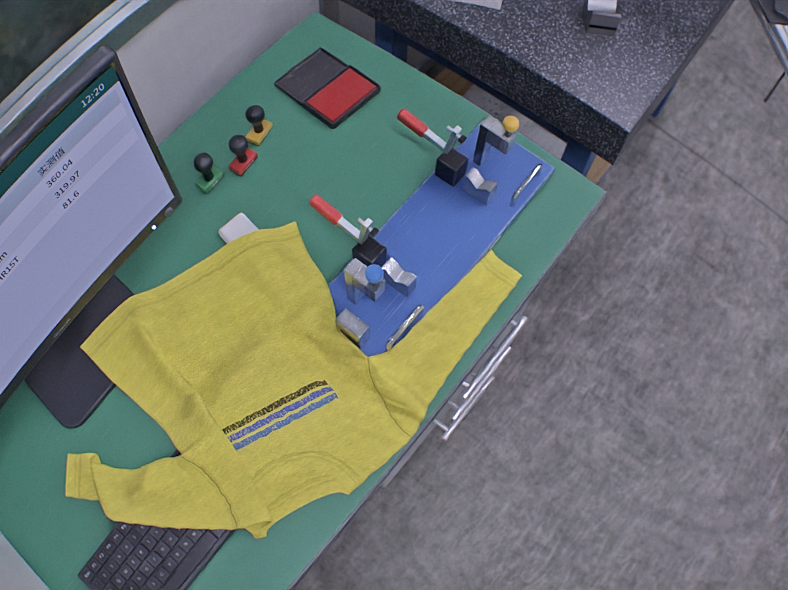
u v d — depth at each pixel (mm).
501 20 1099
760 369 1793
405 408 912
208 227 1008
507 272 1010
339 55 1147
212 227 1008
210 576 820
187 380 916
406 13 1139
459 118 1110
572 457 1674
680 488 1656
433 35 1144
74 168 677
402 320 953
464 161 1001
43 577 787
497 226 1017
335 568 1534
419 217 1014
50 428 872
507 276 1007
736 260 1918
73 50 898
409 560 1555
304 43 1154
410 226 1007
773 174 2052
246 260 972
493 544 1582
